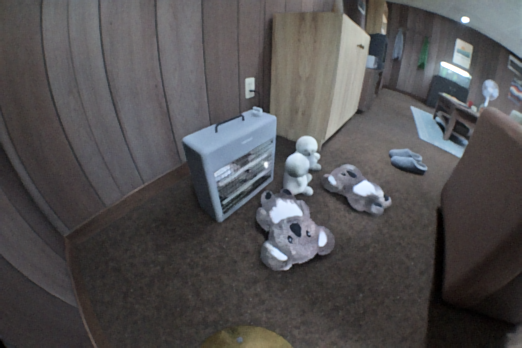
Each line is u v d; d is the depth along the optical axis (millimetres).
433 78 2722
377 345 280
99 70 386
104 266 433
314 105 985
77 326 166
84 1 217
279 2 845
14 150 193
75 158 415
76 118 379
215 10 607
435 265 448
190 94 724
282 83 1047
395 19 2686
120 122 525
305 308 413
